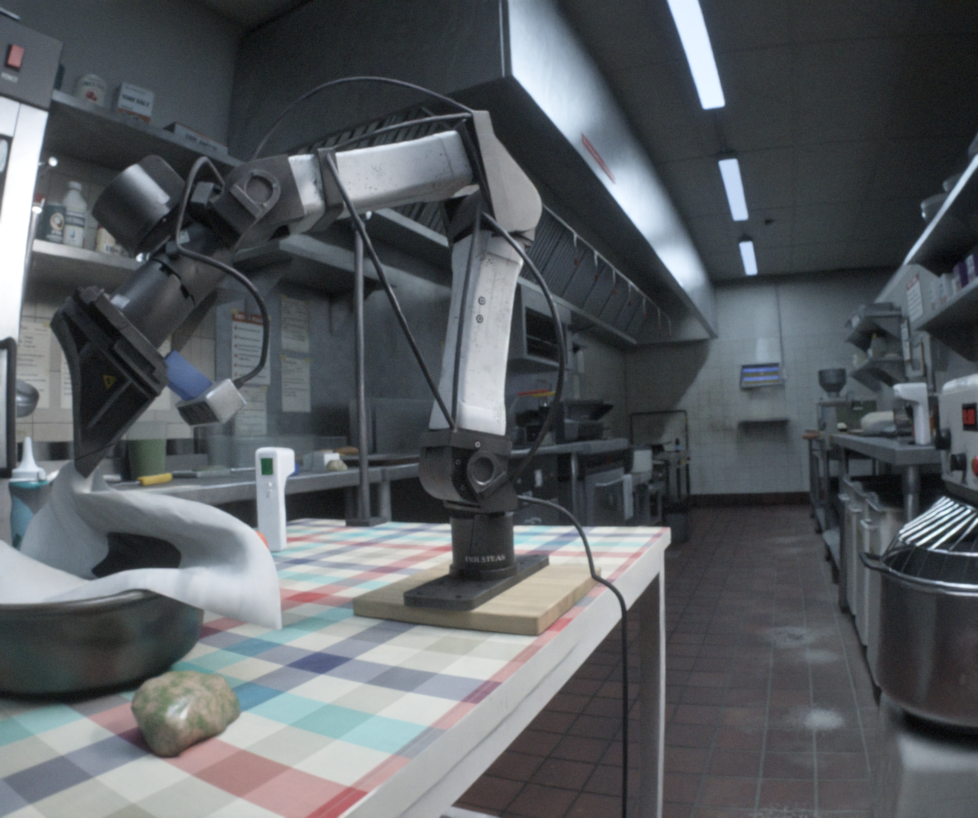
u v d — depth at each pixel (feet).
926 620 2.950
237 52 7.069
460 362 1.913
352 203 1.720
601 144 8.252
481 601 1.720
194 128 6.534
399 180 1.801
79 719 0.975
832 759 4.930
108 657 1.075
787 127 10.805
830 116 10.159
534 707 1.523
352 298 8.760
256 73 6.846
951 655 2.778
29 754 0.804
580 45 7.717
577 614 1.778
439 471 1.877
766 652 8.016
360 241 3.935
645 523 17.141
